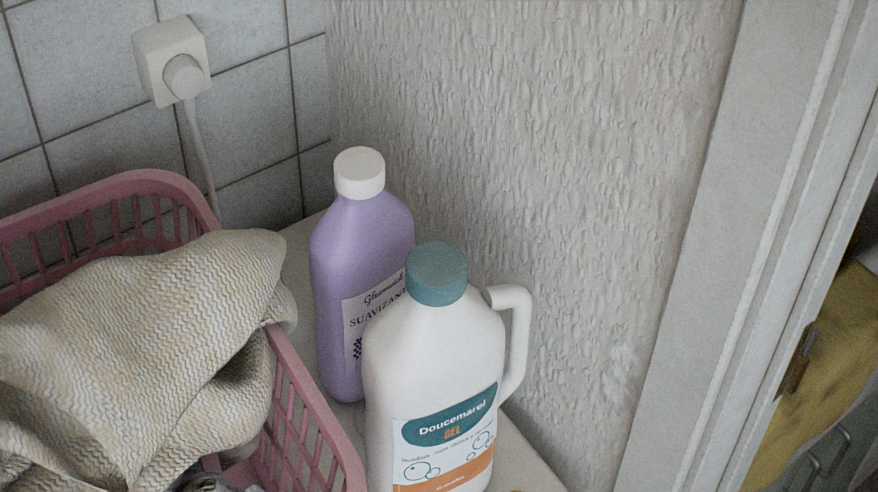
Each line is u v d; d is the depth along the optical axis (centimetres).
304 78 111.5
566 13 70.4
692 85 61.9
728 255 63.0
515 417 104.0
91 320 65.1
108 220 105.4
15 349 62.6
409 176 104.4
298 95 112.4
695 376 71.1
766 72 54.3
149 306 69.7
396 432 78.2
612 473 90.1
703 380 70.4
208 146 108.4
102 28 91.5
